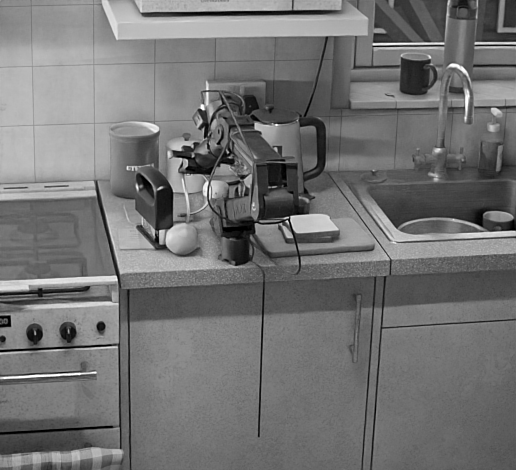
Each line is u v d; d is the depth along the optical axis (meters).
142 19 2.950
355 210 3.297
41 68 3.302
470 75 3.577
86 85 3.340
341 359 3.127
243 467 3.183
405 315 3.117
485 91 3.619
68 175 3.416
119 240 3.057
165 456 3.131
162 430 3.104
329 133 3.513
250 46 3.386
